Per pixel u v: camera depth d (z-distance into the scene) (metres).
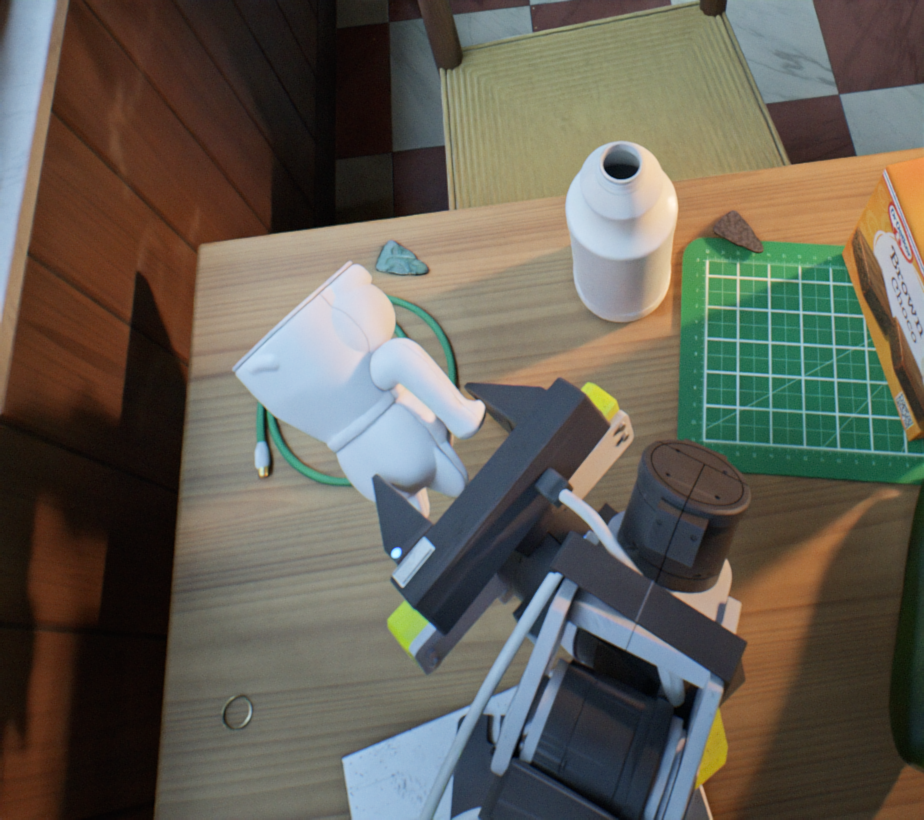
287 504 0.781
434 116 1.770
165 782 0.693
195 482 0.790
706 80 1.288
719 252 0.879
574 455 0.538
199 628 0.739
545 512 0.538
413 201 1.690
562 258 0.880
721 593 0.510
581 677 0.458
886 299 0.783
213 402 0.820
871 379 0.823
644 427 0.808
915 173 0.722
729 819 0.681
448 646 0.553
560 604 0.462
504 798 0.425
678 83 1.285
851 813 0.682
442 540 0.509
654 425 0.809
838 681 0.720
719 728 0.523
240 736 0.706
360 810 0.677
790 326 0.846
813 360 0.831
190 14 1.108
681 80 1.288
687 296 0.859
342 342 0.621
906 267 0.726
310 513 0.778
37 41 0.787
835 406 0.813
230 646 0.733
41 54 0.781
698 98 1.274
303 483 0.789
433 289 0.867
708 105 1.269
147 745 0.810
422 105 1.782
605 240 0.719
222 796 0.689
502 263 0.878
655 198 0.693
